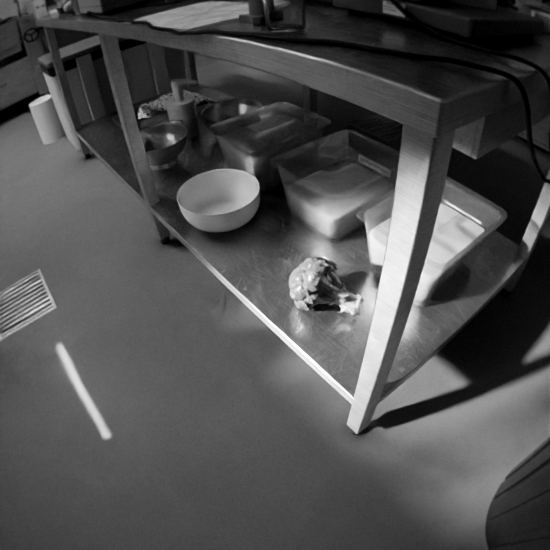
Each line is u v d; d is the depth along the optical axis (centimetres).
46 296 139.2
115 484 91.3
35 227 168.4
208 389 111.0
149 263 146.5
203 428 102.8
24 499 85.7
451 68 35.8
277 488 90.3
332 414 103.5
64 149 219.9
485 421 96.5
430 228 47.0
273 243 120.2
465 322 96.7
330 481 90.6
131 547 78.8
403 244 48.3
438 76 33.7
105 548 78.0
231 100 166.6
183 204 126.6
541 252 137.8
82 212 172.2
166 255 148.7
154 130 156.8
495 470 86.1
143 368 116.5
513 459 87.2
